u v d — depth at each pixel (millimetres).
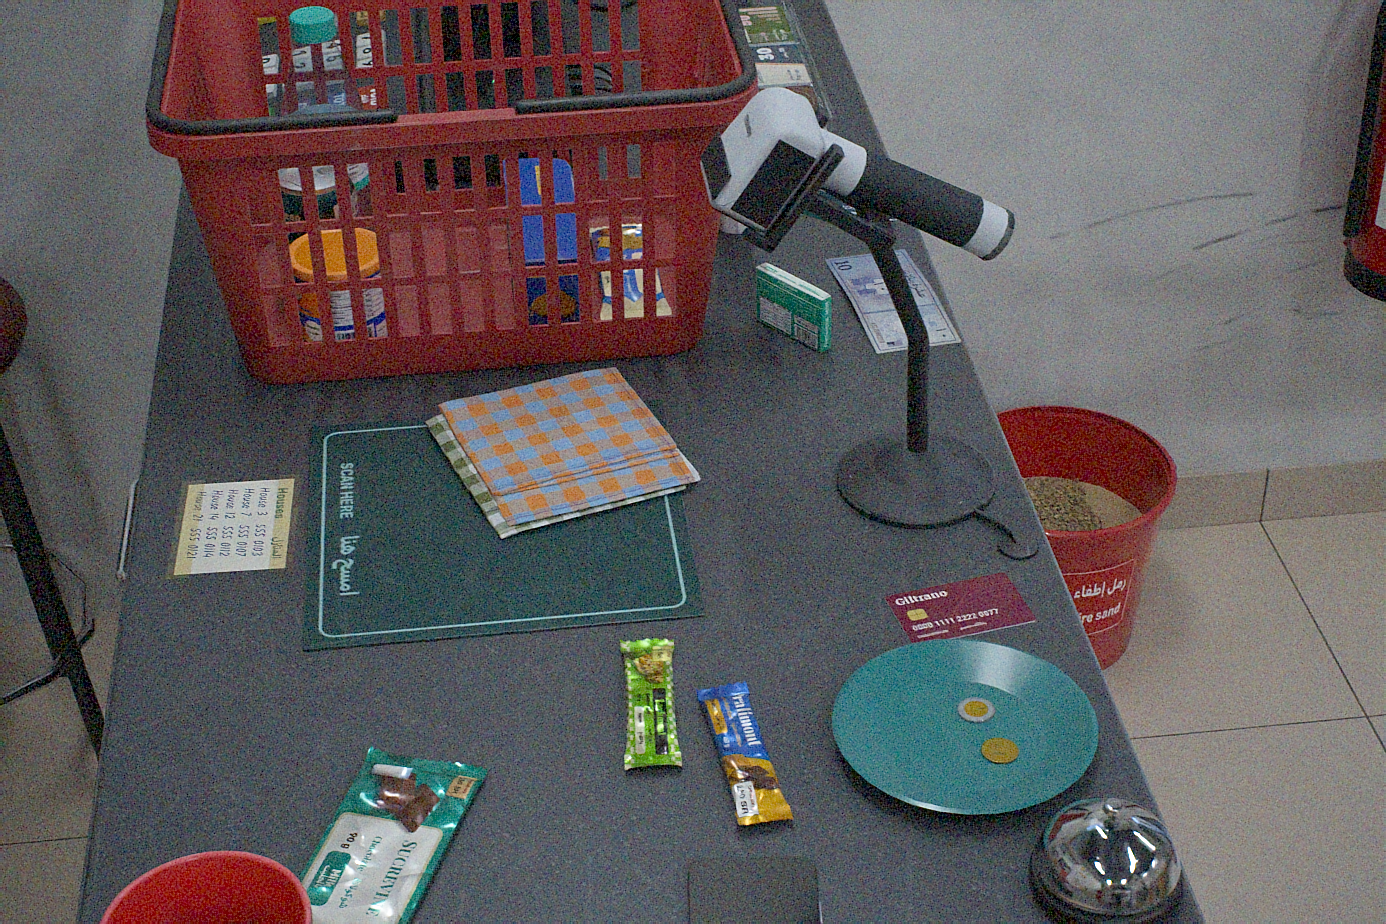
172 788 1358
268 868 1171
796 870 1282
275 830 1327
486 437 1634
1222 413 2976
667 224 1912
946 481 1578
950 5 2603
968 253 2792
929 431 1659
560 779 1360
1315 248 2849
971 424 1665
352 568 1530
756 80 1617
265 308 1809
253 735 1396
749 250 1883
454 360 1725
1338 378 2966
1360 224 2702
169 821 1335
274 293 1663
